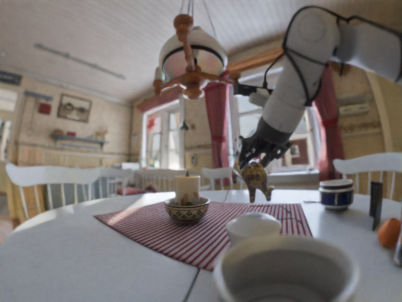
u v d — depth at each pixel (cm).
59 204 155.4
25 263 9.2
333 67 120.1
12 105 187.2
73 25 105.0
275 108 24.2
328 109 115.6
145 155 289.9
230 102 197.4
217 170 133.2
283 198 68.0
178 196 45.6
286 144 32.9
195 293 15.3
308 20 13.4
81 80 211.8
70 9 84.0
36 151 157.7
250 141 30.5
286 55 18.1
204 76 56.8
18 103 131.9
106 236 30.5
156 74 71.6
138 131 306.9
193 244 30.3
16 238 13.6
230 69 185.3
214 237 33.9
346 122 113.6
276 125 25.2
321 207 44.8
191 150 218.3
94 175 83.0
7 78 106.3
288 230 32.6
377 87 91.1
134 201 72.5
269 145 31.4
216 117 187.2
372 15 69.5
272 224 22.9
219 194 93.7
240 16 127.3
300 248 12.8
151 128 278.3
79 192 185.6
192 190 45.6
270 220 23.8
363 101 96.6
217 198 81.9
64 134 205.6
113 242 28.2
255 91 33.6
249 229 22.4
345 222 28.1
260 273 14.1
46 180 52.7
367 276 8.4
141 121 301.1
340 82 118.0
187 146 223.5
